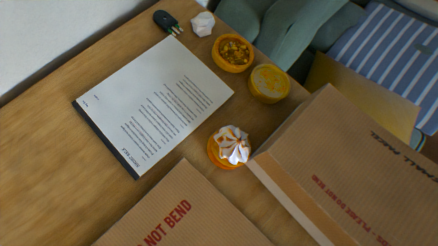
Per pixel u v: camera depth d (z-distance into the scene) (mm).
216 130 390
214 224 317
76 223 327
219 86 413
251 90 417
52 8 356
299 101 416
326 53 1037
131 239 308
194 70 425
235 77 433
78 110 388
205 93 407
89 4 406
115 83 410
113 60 441
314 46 1082
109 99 398
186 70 424
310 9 671
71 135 381
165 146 367
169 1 507
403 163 296
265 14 692
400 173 291
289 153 299
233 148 334
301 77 993
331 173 288
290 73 998
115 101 396
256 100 414
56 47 428
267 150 301
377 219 267
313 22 682
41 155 366
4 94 417
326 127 316
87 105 392
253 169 354
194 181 342
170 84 412
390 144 307
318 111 326
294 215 328
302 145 304
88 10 416
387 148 304
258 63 448
